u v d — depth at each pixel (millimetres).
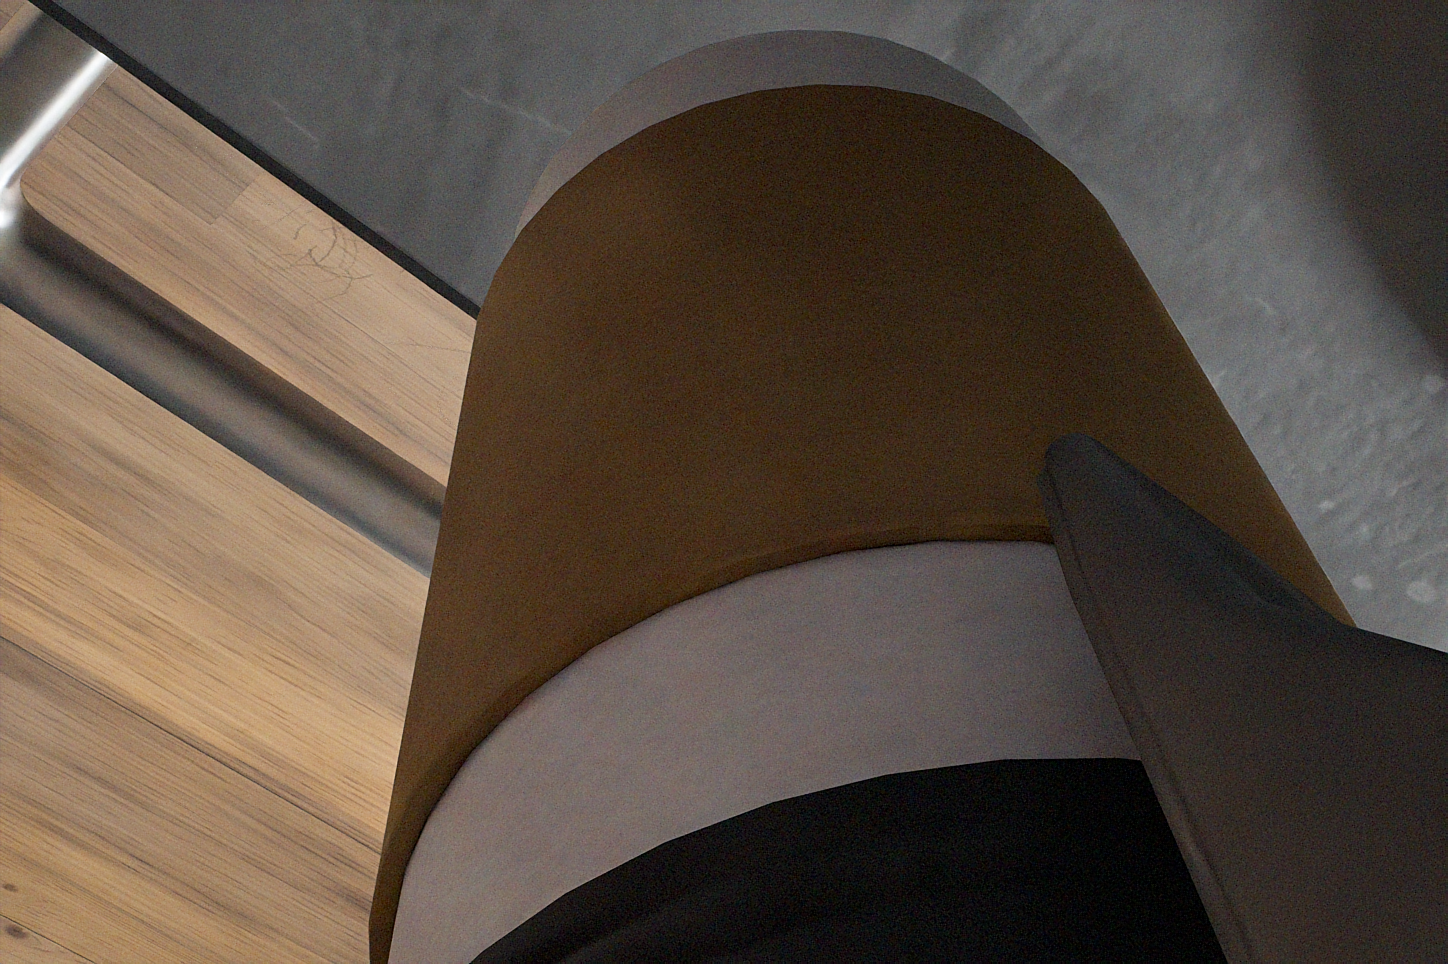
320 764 1458
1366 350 327
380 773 1464
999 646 130
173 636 1389
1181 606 109
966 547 137
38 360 1262
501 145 305
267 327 1251
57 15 295
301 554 1351
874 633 131
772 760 124
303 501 1326
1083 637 132
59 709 1425
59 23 304
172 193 1198
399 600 1374
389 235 313
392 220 312
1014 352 153
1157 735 104
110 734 1439
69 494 1321
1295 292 321
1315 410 334
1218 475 152
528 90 300
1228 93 302
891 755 123
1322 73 300
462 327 1253
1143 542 115
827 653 130
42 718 1430
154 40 295
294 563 1355
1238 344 326
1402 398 333
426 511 358
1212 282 320
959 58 298
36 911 1540
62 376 1269
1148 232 315
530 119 303
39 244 328
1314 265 318
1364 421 335
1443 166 309
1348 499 344
